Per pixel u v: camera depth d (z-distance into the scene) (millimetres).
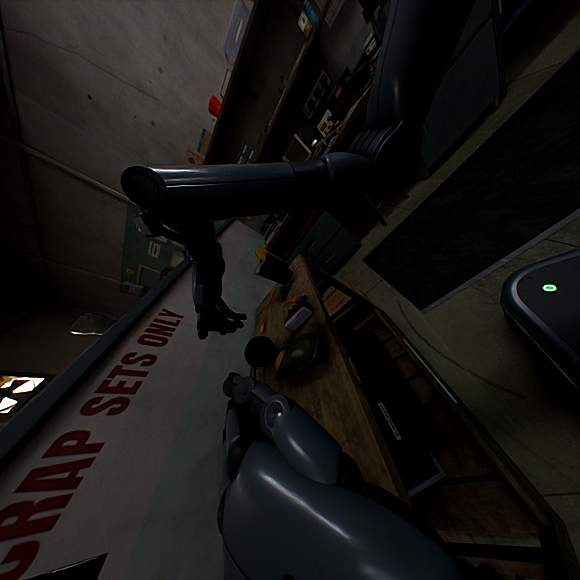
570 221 505
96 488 221
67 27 785
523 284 400
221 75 974
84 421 254
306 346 240
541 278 380
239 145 1205
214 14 834
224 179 172
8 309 1562
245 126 1142
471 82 767
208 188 170
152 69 917
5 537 169
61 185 1180
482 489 416
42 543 178
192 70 944
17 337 1479
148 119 1043
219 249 261
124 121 1031
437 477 455
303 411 92
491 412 486
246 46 828
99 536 200
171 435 302
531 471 397
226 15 841
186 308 516
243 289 786
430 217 930
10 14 734
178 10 809
